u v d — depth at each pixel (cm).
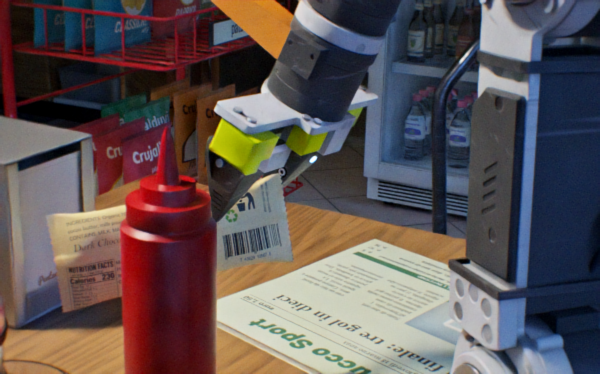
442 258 94.3
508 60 40.4
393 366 73.1
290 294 84.4
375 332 78.2
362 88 70.2
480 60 42.7
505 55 41.2
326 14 59.3
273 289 85.3
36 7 149.8
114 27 149.5
